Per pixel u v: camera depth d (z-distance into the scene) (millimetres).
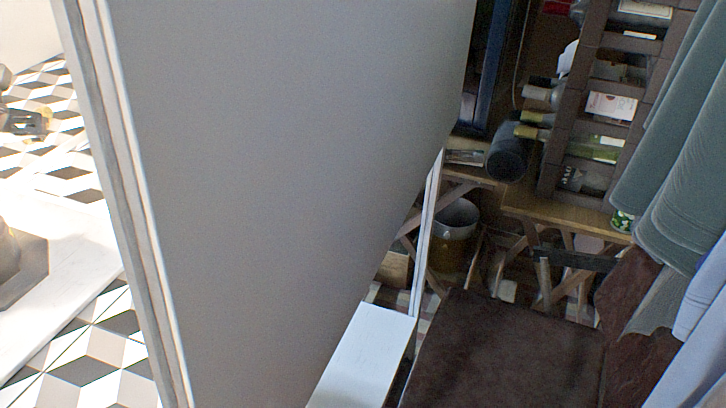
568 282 1594
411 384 1336
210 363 460
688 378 624
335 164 629
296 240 574
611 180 1412
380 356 1691
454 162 1606
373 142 752
